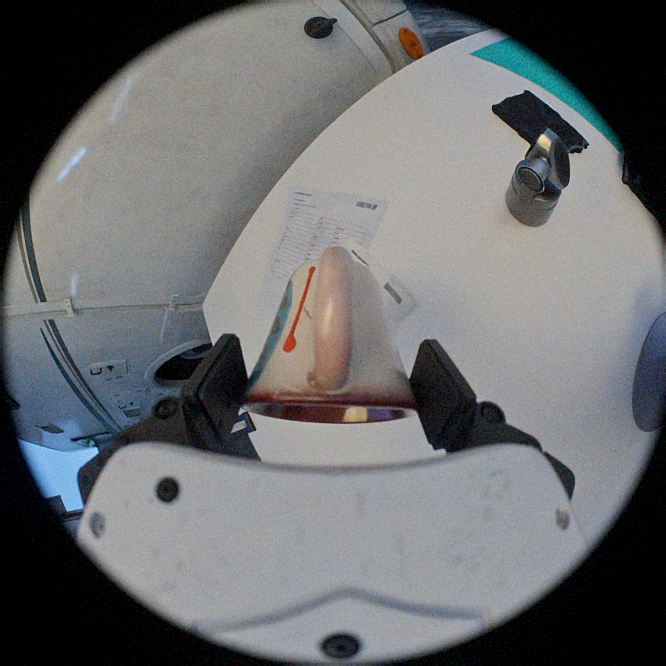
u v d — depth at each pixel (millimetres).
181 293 695
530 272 186
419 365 94
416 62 187
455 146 209
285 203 401
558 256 160
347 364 59
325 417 147
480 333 231
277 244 419
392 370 86
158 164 271
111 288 439
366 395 71
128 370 862
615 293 109
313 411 146
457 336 248
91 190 186
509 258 200
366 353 85
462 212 226
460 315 244
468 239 227
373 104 263
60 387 483
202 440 57
